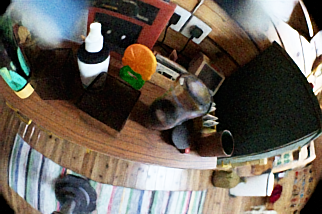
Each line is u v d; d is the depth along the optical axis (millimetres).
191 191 917
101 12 157
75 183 517
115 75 261
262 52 286
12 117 386
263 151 213
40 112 142
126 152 201
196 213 798
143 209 664
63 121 165
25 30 96
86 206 428
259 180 802
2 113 292
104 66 166
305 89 104
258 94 293
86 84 185
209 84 360
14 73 70
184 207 799
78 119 182
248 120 309
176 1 250
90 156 707
